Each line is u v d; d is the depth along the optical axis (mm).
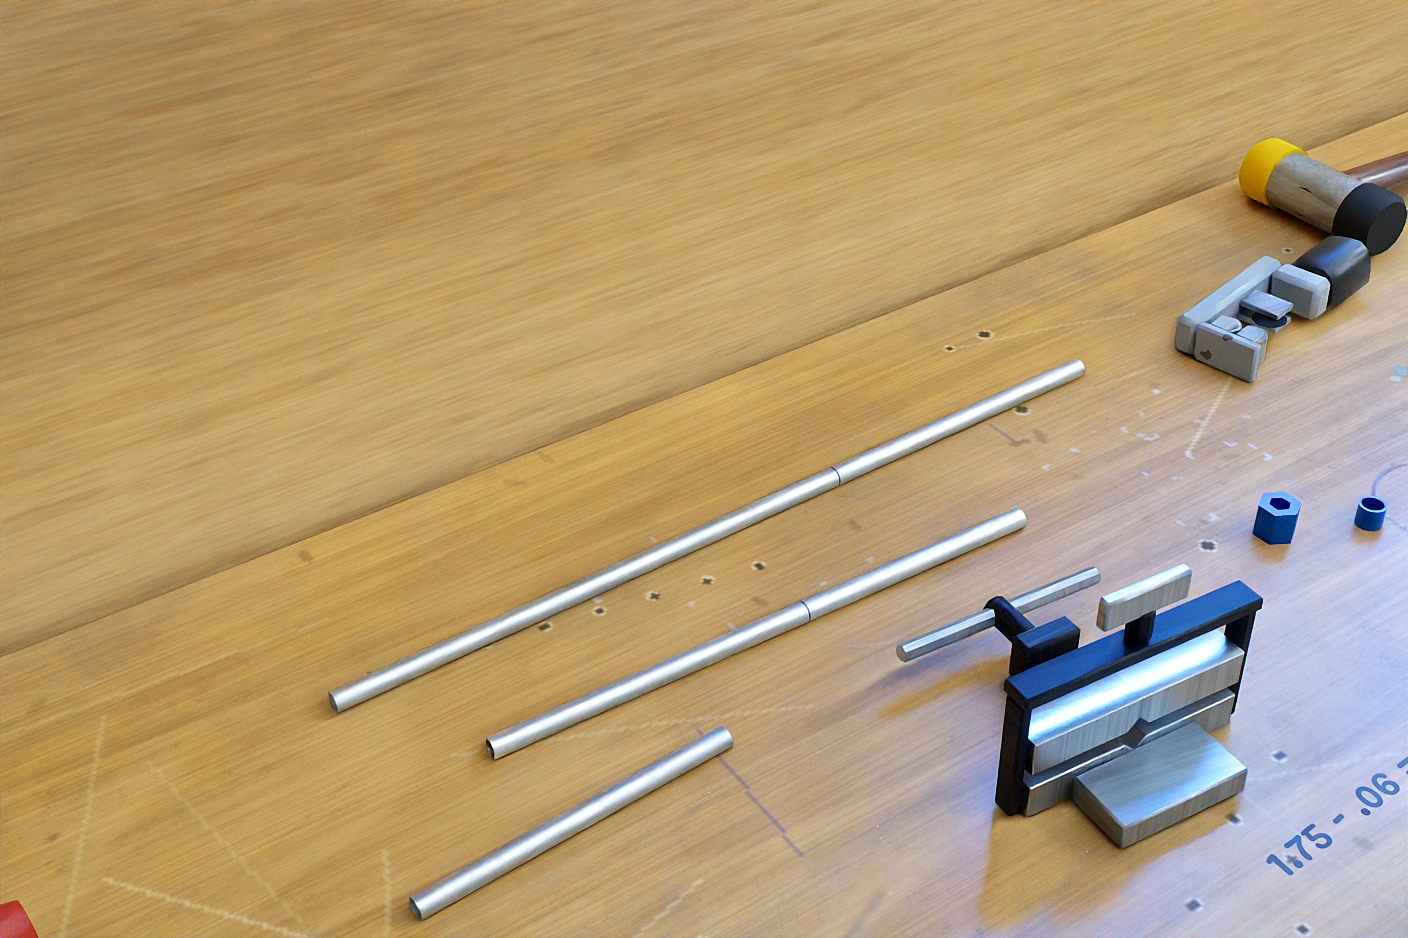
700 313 905
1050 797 657
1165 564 778
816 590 769
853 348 929
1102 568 777
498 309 829
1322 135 1141
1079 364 896
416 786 679
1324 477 828
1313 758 681
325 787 680
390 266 783
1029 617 751
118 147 685
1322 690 711
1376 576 768
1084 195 1034
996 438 859
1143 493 821
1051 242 1038
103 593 782
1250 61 1061
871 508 816
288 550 800
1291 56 1082
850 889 633
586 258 845
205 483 784
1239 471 833
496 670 731
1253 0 1035
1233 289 923
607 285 860
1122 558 782
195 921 628
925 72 912
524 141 791
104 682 731
